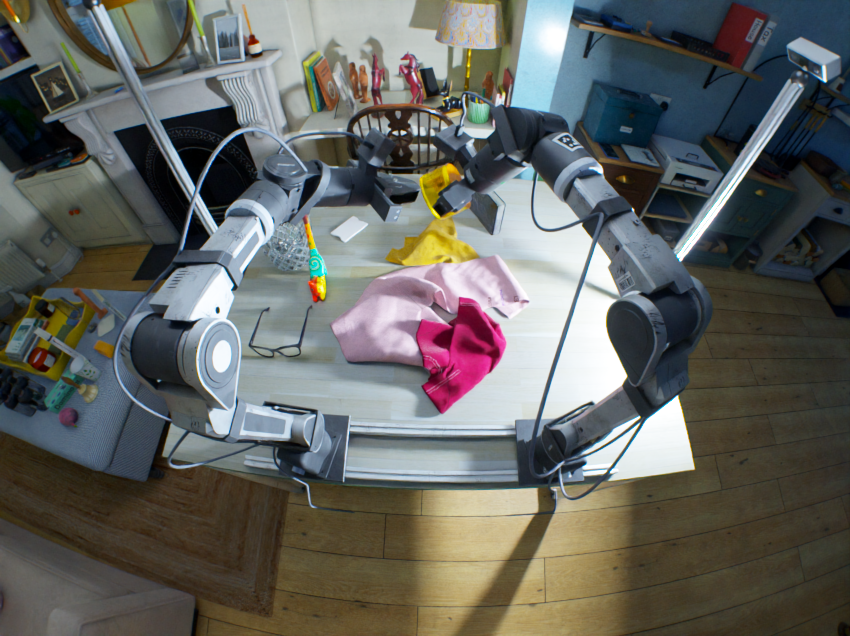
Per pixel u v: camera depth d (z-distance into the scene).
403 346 0.709
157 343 0.224
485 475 0.594
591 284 0.855
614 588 1.118
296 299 0.812
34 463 1.236
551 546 1.230
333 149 1.927
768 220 1.672
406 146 1.292
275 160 0.372
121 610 0.665
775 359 1.694
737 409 1.526
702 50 1.165
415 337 0.735
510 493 1.354
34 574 0.696
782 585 1.021
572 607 1.089
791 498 1.239
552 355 0.744
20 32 0.828
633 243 0.270
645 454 0.622
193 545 1.160
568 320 0.259
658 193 1.910
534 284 0.848
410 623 1.070
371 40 1.394
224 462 0.600
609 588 1.119
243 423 0.319
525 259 0.892
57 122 1.278
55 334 1.144
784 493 1.257
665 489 1.330
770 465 1.345
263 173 0.365
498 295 0.815
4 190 1.383
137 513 1.195
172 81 1.099
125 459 1.043
